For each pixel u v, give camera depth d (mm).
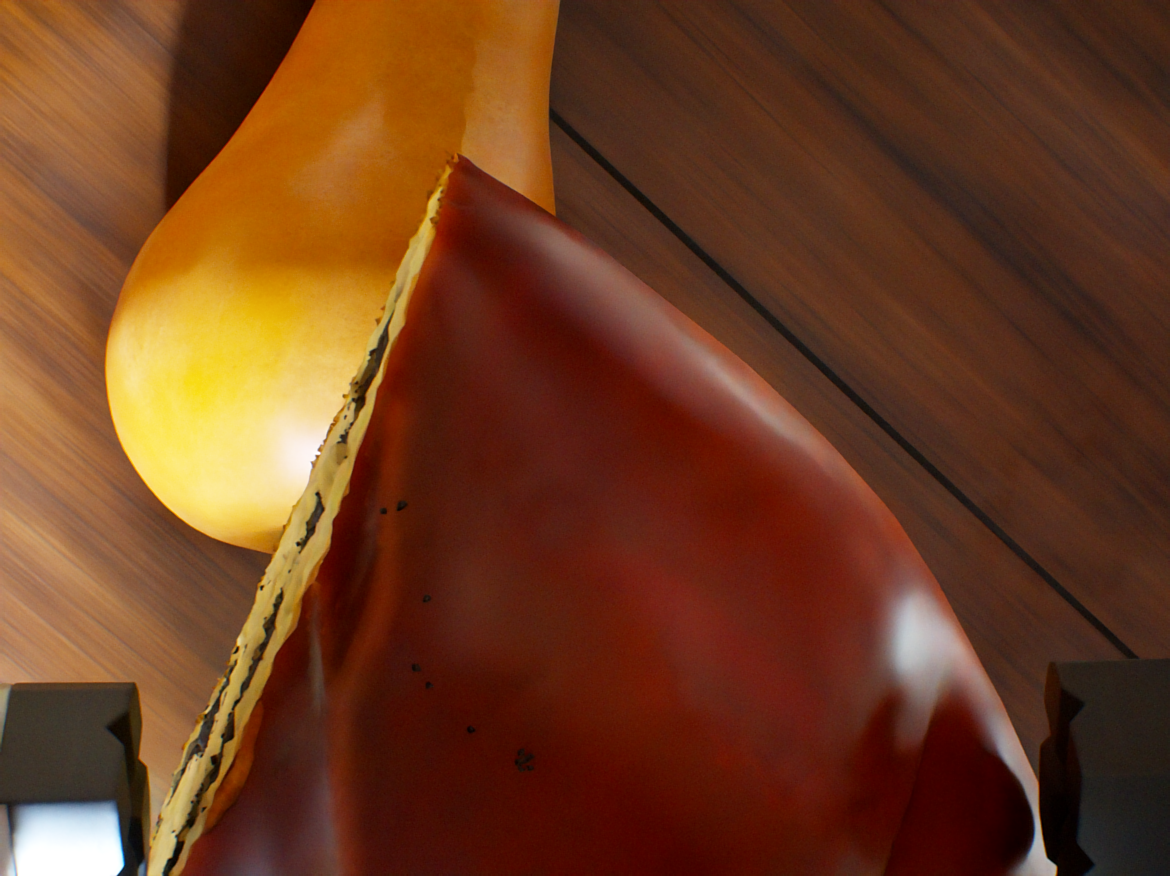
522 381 234
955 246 570
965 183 570
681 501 239
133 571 520
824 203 561
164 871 273
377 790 235
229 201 477
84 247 516
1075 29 577
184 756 302
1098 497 581
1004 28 572
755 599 242
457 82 490
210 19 522
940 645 263
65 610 516
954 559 571
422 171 478
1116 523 582
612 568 235
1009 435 574
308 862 240
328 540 237
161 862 286
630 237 548
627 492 237
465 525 231
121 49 517
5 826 252
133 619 520
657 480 238
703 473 241
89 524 517
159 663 521
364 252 468
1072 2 577
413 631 231
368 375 257
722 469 242
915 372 568
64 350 515
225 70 523
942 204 569
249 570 526
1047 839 271
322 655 235
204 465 472
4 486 512
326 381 463
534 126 499
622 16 547
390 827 237
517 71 498
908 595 257
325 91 489
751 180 556
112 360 484
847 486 256
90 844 254
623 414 238
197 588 523
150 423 476
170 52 520
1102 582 581
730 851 241
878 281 565
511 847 238
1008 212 573
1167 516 586
